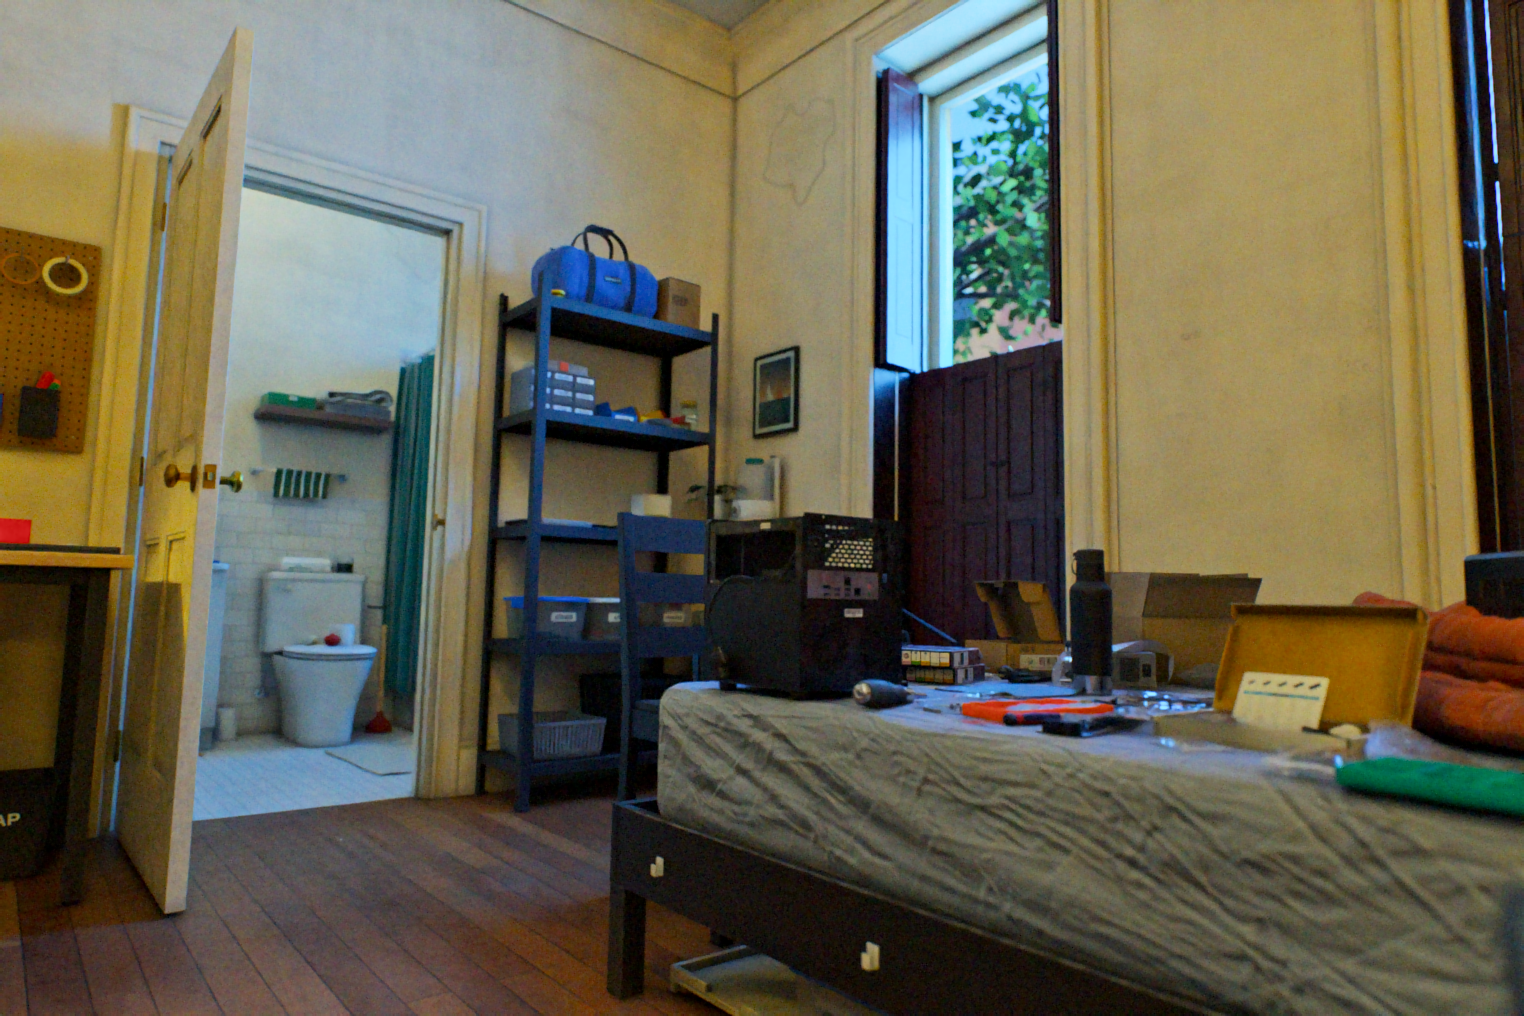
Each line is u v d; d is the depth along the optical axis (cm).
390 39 340.2
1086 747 108.3
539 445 324.3
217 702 458.2
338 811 307.6
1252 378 246.6
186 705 209.7
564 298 334.6
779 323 401.0
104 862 245.4
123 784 265.1
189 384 238.5
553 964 183.6
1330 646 120.2
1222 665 127.5
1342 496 227.9
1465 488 207.2
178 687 213.2
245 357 476.2
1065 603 306.9
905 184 366.1
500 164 363.6
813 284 385.9
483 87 361.4
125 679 281.6
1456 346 210.7
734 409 420.9
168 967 178.3
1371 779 84.1
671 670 396.5
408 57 343.8
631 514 240.1
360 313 512.8
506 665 351.5
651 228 405.3
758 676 155.4
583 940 196.7
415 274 533.1
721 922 147.5
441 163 348.9
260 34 313.1
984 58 358.0
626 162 399.6
